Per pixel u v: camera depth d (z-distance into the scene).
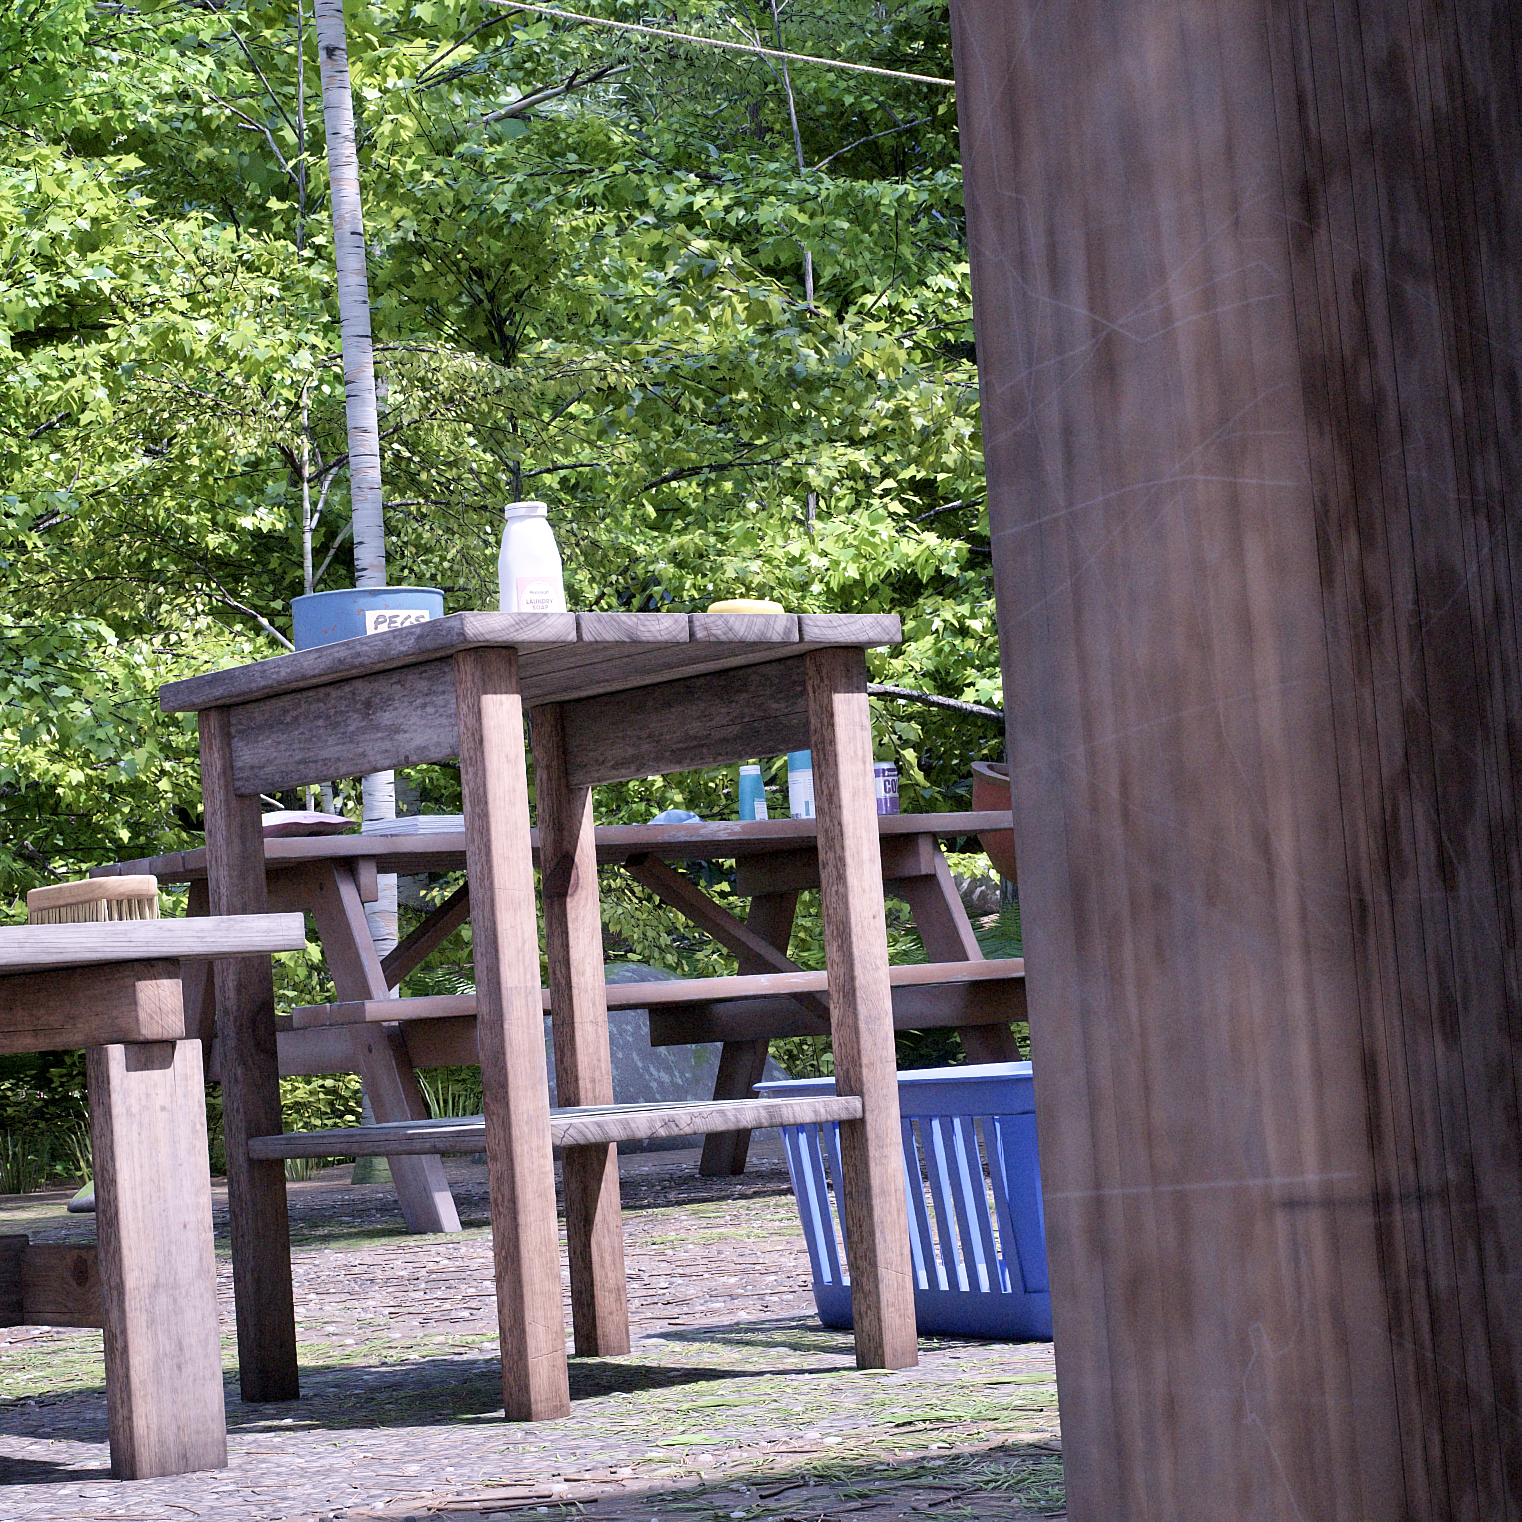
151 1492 3.042
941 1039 17.386
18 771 11.288
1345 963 0.306
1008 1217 3.804
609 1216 4.026
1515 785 0.320
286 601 14.076
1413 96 0.320
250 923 3.227
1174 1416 0.321
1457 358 0.320
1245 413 0.312
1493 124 0.326
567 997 4.033
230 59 19.712
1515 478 0.323
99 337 12.001
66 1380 4.225
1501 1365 0.312
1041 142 0.332
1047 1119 0.333
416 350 12.716
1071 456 0.329
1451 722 0.316
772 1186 7.890
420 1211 7.026
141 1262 3.161
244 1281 3.783
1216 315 0.315
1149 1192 0.323
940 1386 3.430
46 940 3.113
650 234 14.371
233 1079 3.794
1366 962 0.307
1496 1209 0.313
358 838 7.264
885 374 15.338
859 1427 3.145
